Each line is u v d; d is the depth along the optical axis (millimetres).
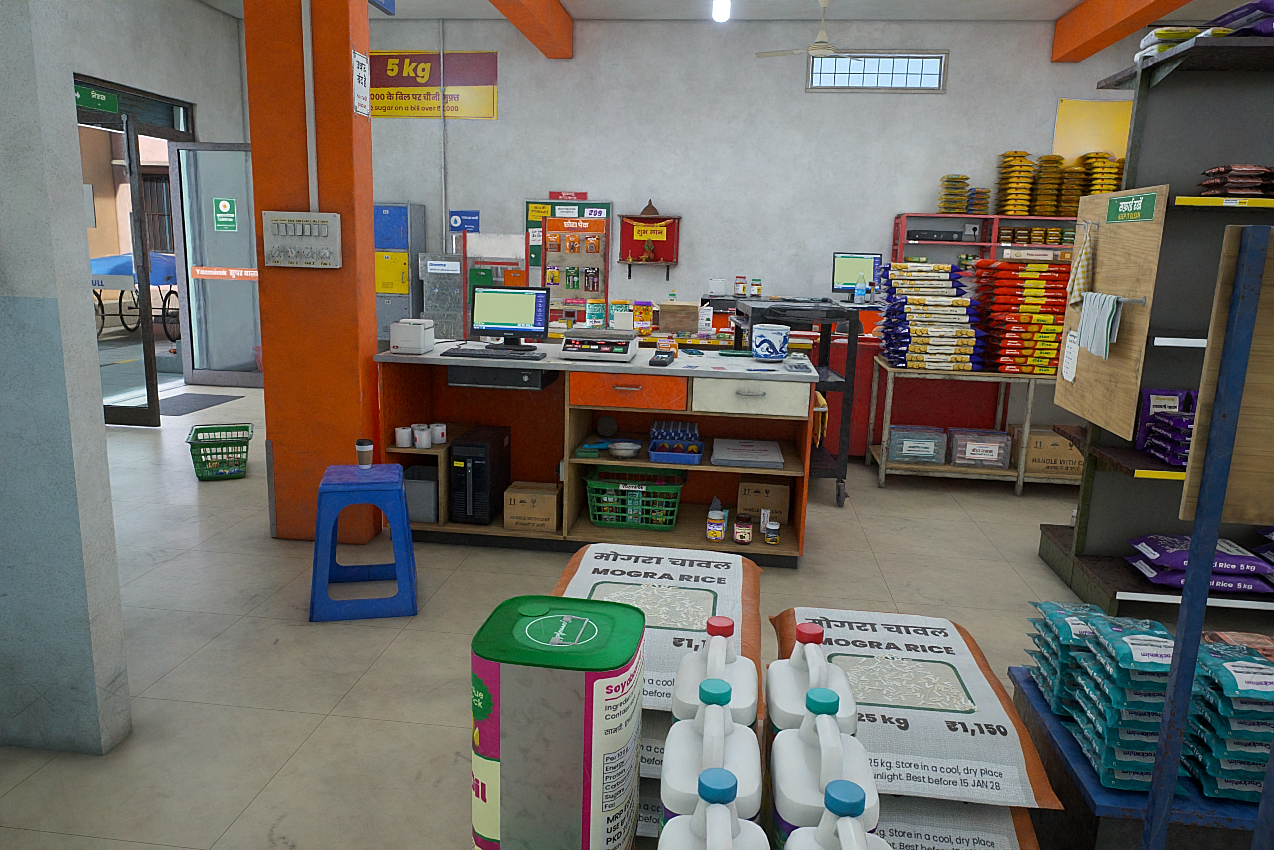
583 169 8317
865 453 5849
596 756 1228
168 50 7446
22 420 2202
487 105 8304
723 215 8245
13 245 2114
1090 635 1751
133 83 7044
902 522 4618
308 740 2470
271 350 3904
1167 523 3678
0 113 2053
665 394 3767
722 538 3946
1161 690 1571
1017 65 7700
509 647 1260
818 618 2099
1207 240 3449
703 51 7986
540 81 8207
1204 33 3532
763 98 8003
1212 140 3378
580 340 3948
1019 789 1563
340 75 3633
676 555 2106
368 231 3880
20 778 2262
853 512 4767
